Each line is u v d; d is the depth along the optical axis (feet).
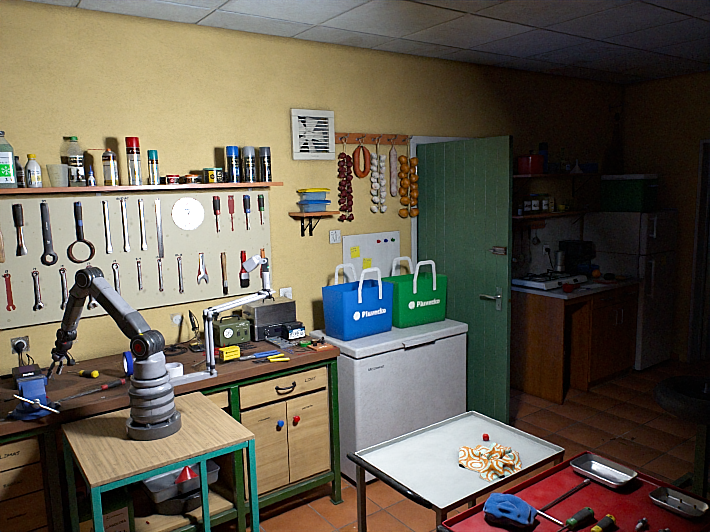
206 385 8.583
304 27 10.554
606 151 18.071
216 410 7.779
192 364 9.247
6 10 8.564
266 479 9.564
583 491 5.930
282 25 10.381
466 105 14.307
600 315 15.292
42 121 8.984
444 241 13.099
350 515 10.007
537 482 6.129
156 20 9.819
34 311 9.070
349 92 12.251
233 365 9.136
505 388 12.134
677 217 16.938
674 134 17.117
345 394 10.821
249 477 7.048
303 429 9.894
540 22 10.652
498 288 11.976
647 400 14.737
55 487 7.590
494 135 15.009
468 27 10.865
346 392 10.785
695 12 10.269
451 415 12.030
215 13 9.549
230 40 10.613
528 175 14.740
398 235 13.425
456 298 12.988
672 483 10.488
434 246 13.371
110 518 8.232
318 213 11.340
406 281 12.563
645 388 15.566
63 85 9.102
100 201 9.466
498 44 12.311
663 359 17.336
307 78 11.628
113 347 9.959
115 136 9.628
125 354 8.632
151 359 6.944
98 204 9.456
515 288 15.384
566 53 13.396
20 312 8.958
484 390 12.611
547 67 15.045
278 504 10.411
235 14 9.636
